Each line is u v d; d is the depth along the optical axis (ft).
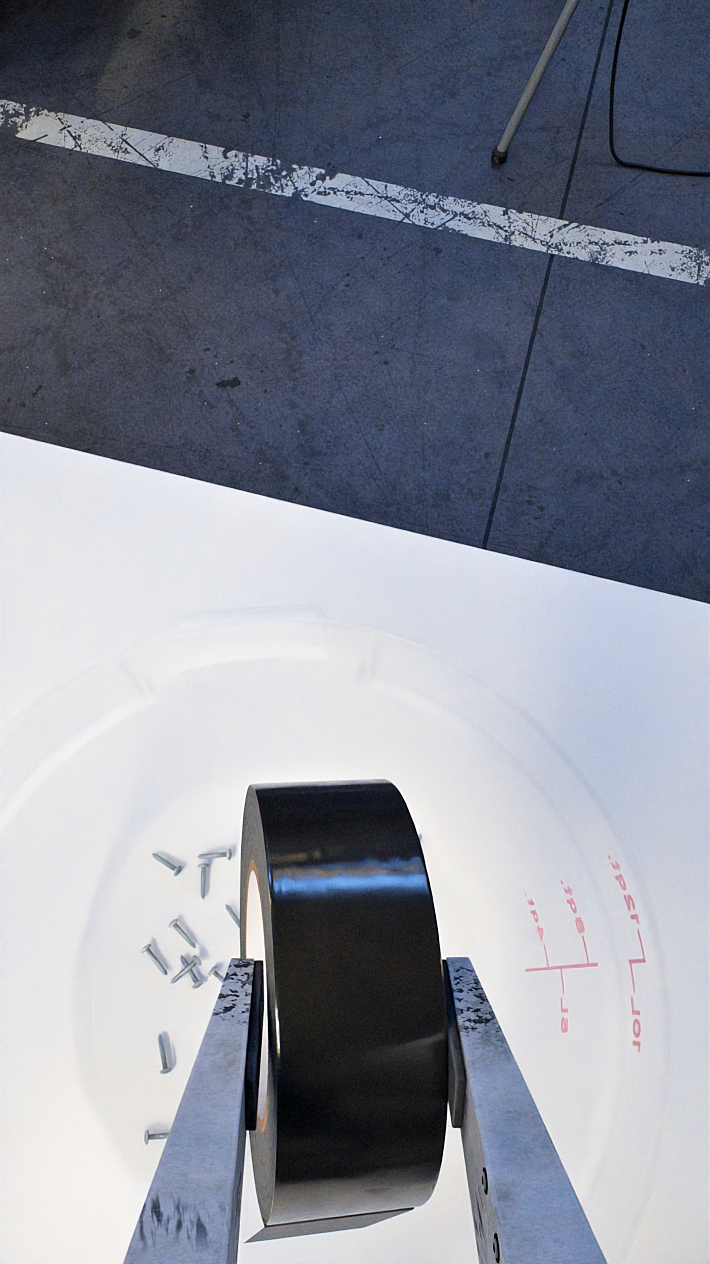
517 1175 0.538
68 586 2.173
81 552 2.202
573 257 5.522
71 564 2.191
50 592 2.167
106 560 2.196
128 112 5.850
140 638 2.133
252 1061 0.620
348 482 5.011
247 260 5.488
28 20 6.094
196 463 5.038
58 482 2.262
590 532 4.930
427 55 6.040
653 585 4.833
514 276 5.473
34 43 6.029
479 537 4.912
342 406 5.167
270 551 2.209
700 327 5.369
